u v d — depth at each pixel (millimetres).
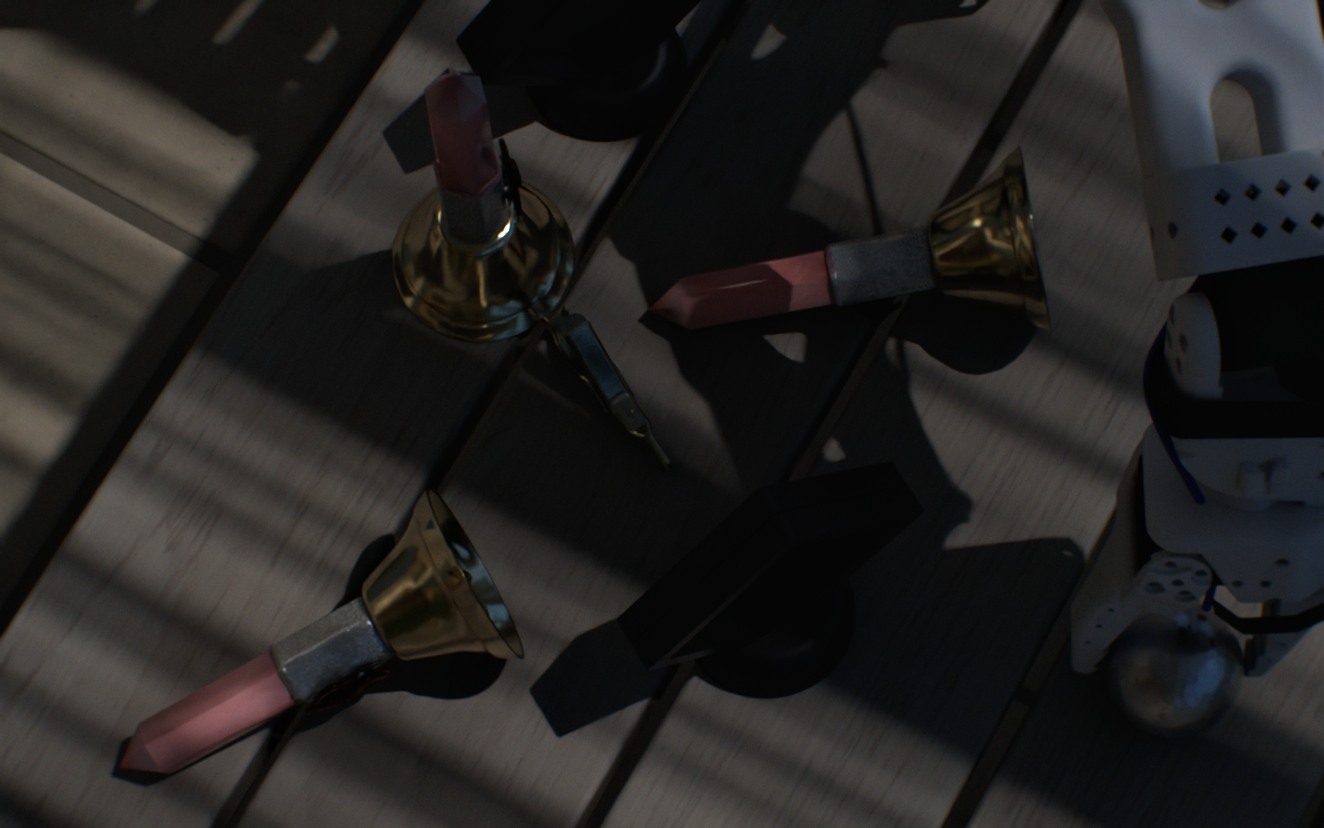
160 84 1789
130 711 887
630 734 887
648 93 944
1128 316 931
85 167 1770
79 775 880
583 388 924
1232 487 779
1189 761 879
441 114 830
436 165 878
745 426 919
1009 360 926
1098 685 888
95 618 898
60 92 1788
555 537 906
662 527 907
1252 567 795
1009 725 1643
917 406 921
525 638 895
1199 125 742
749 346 928
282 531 908
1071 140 953
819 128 955
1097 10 970
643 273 937
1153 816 873
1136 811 874
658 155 953
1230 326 741
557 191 948
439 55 966
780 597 885
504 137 955
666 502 910
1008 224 885
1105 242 940
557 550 905
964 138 954
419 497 916
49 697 889
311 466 915
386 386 924
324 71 1791
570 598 899
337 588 901
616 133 950
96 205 1764
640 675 890
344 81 1789
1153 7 741
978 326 930
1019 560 902
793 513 808
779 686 881
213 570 903
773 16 970
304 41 1799
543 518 908
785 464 915
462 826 874
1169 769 878
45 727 886
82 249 1753
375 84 962
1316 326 739
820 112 957
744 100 959
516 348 937
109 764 881
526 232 915
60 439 1709
